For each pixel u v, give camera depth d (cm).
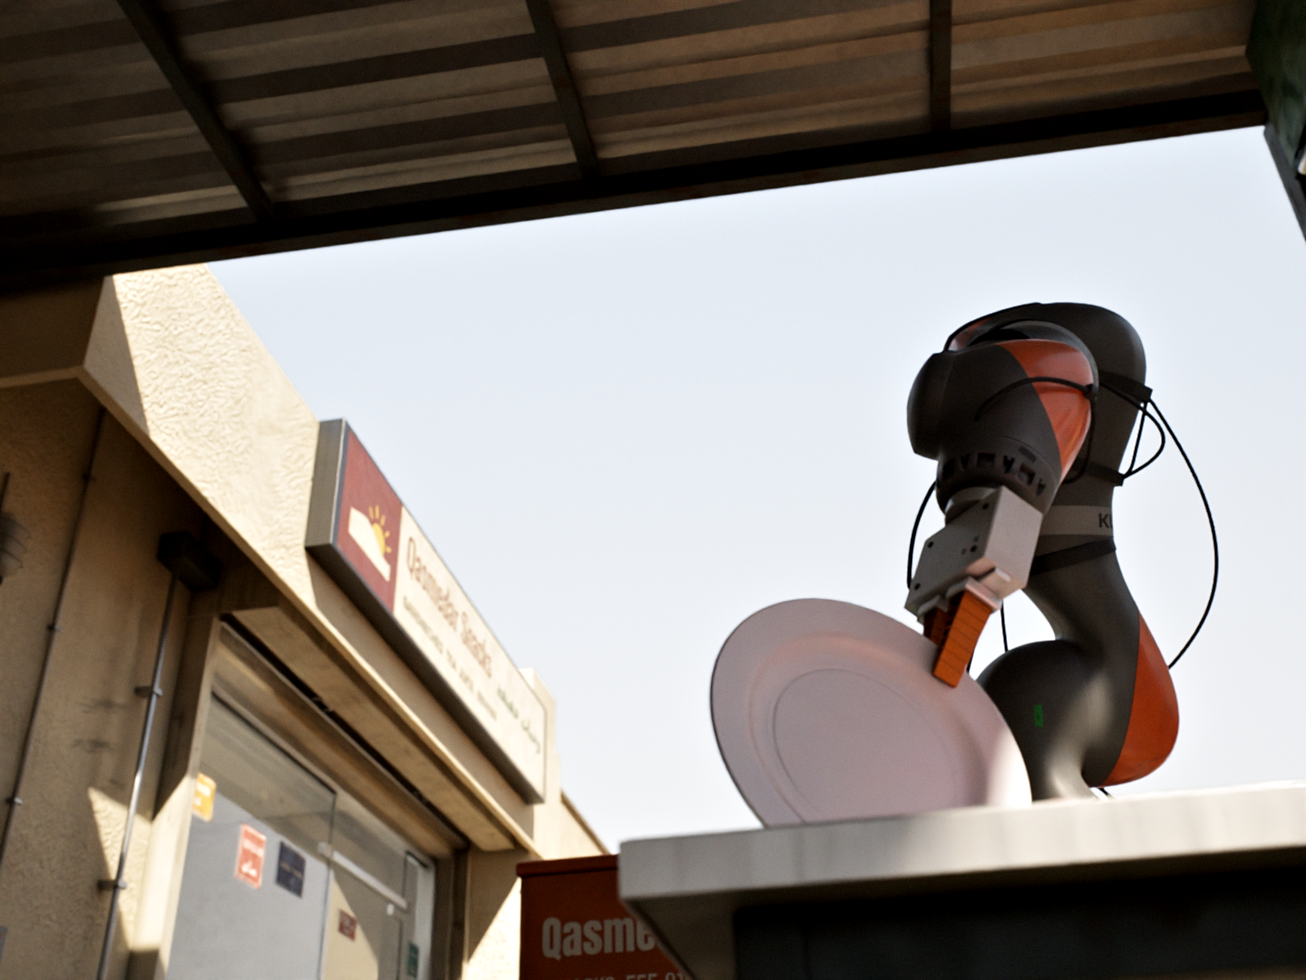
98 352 333.7
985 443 112.4
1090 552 148.4
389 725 539.6
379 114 305.5
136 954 390.2
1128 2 279.7
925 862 62.1
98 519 403.6
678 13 281.3
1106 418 149.8
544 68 291.1
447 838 679.2
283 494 434.1
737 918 67.0
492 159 317.9
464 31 285.3
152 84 297.5
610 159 317.7
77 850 372.1
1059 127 296.0
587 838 1017.2
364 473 482.4
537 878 273.6
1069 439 115.5
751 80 296.4
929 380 119.2
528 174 321.3
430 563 545.6
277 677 498.0
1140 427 152.3
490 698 608.1
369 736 549.4
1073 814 62.1
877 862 62.5
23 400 373.5
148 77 295.8
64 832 367.3
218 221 334.1
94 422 408.1
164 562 435.5
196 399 382.4
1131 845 60.9
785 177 304.7
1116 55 288.7
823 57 291.9
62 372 327.8
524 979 263.5
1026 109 303.9
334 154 313.1
